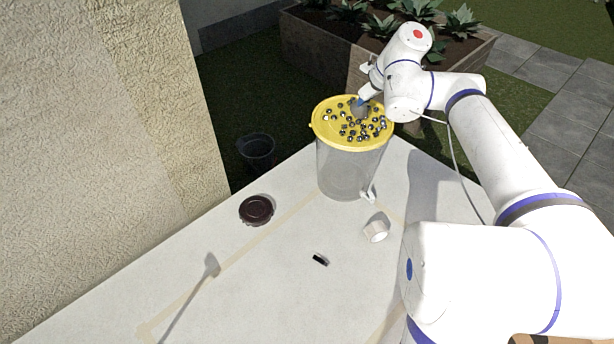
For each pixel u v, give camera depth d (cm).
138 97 101.8
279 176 155.6
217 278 121.9
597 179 269.4
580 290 36.2
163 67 102.2
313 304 115.8
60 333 109.0
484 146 61.7
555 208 44.7
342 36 327.7
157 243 146.2
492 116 66.7
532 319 37.0
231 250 129.6
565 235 40.9
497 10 492.2
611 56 403.5
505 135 61.2
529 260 37.5
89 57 86.0
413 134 305.3
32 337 108.1
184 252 128.9
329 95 345.3
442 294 37.0
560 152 290.2
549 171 275.0
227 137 300.3
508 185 53.0
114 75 93.0
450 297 36.9
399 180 154.4
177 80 108.2
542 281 36.5
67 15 77.7
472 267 37.2
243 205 140.9
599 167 278.4
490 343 39.2
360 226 137.4
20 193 92.6
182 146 125.4
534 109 331.0
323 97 342.9
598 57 401.7
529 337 94.3
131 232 131.3
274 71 375.6
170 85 107.4
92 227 116.5
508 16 478.4
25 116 83.1
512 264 37.3
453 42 321.0
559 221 43.1
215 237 133.5
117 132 103.2
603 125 315.1
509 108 332.6
